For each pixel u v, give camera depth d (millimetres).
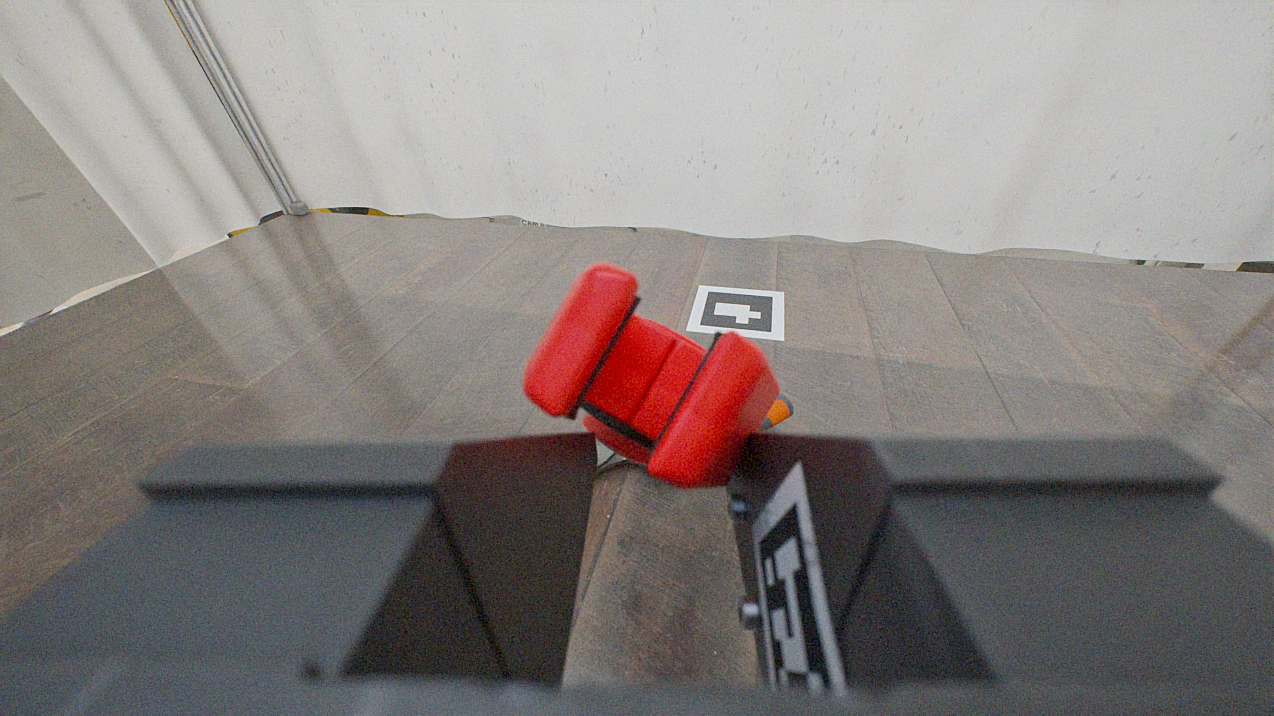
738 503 97
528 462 63
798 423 355
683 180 619
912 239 600
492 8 544
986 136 501
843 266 558
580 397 77
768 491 75
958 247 573
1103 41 440
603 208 671
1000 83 472
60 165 534
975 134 505
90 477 339
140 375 436
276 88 685
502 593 52
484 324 485
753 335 450
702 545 279
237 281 587
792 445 61
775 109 533
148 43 598
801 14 477
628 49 540
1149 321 445
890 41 474
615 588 260
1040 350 416
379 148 695
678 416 69
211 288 574
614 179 641
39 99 516
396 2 563
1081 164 512
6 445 368
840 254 585
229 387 417
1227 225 504
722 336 70
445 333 474
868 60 492
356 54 620
